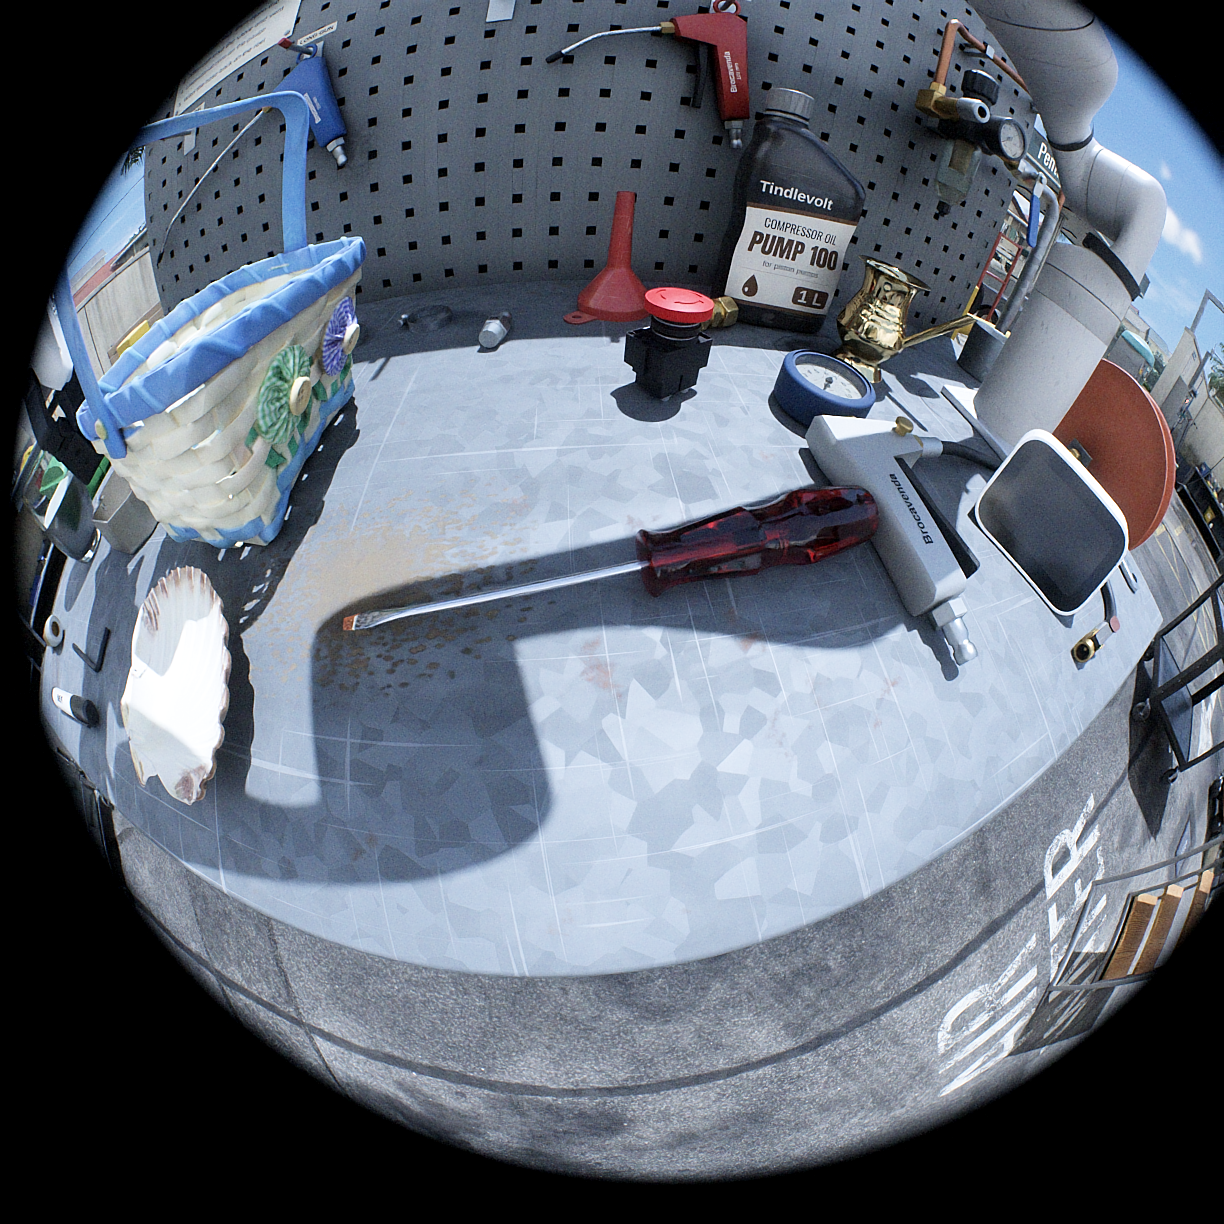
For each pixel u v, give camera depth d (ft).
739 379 0.937
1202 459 10.066
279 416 0.391
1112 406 1.106
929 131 0.839
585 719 0.432
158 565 0.360
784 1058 1.033
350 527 0.531
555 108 0.757
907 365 1.236
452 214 0.952
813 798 0.398
